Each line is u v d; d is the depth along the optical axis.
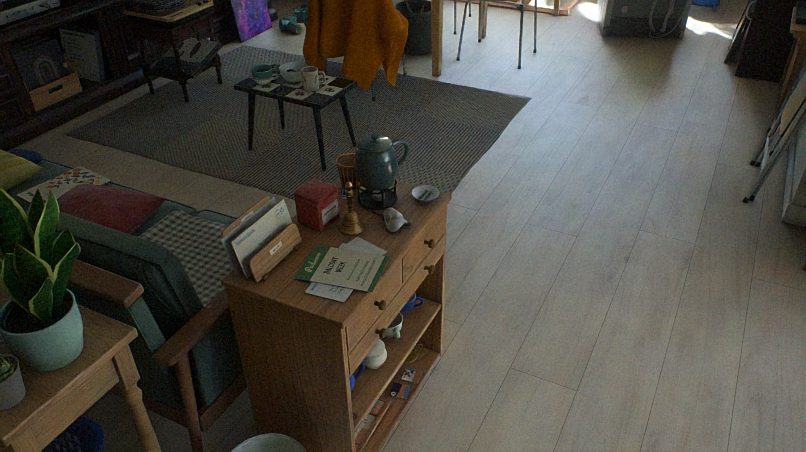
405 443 2.180
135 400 1.660
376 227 1.888
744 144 3.791
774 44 4.372
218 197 3.420
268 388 1.895
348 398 1.744
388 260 1.755
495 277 2.863
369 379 1.993
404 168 3.620
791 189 3.211
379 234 1.860
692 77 4.576
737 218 3.196
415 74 4.700
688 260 2.939
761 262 2.920
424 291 2.268
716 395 2.324
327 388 1.757
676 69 4.695
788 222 3.149
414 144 3.842
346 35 4.218
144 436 1.740
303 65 3.643
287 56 5.003
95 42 4.247
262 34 5.425
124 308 1.629
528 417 2.258
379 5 4.016
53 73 4.098
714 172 3.546
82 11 4.063
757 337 2.549
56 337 1.403
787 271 2.867
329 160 3.705
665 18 5.097
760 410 2.269
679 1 5.029
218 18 5.130
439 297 2.250
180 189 3.489
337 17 4.136
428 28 4.920
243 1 5.217
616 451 2.144
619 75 4.626
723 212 3.239
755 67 4.494
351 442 1.844
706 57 4.867
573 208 3.288
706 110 4.155
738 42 4.693
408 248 1.820
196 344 1.814
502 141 3.868
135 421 1.708
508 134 3.938
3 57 3.718
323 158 3.575
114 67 4.406
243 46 5.189
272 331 1.735
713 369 2.421
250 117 3.694
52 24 3.904
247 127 4.051
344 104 3.658
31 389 1.415
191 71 4.261
